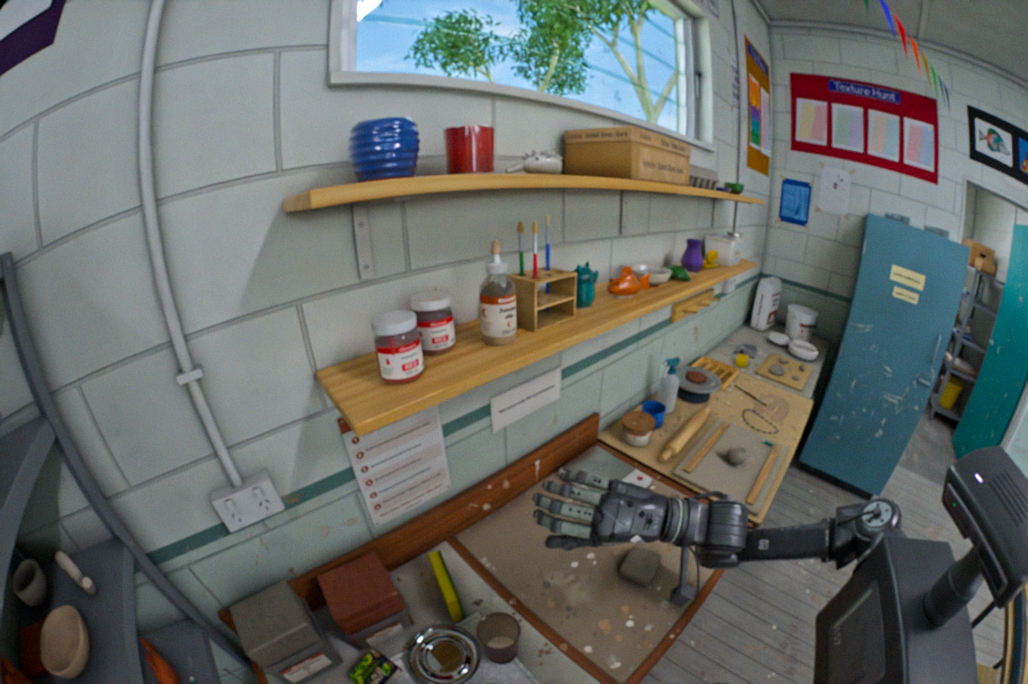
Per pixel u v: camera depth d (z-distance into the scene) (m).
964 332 1.949
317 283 0.538
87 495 0.294
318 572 0.669
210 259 0.409
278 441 0.564
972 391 1.776
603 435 1.293
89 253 0.266
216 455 0.487
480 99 0.604
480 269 0.747
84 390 0.300
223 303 0.442
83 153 0.206
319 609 0.681
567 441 1.137
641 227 1.086
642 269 1.047
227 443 0.498
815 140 1.647
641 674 0.564
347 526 0.714
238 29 0.291
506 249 0.774
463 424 0.853
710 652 1.112
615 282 0.875
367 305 0.611
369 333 0.630
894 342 1.338
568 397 1.102
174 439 0.428
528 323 0.709
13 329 0.170
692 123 1.245
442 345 0.617
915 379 1.271
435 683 0.555
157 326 0.376
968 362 1.958
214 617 0.518
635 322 1.232
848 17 0.976
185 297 0.397
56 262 0.225
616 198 0.962
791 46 1.448
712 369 1.699
